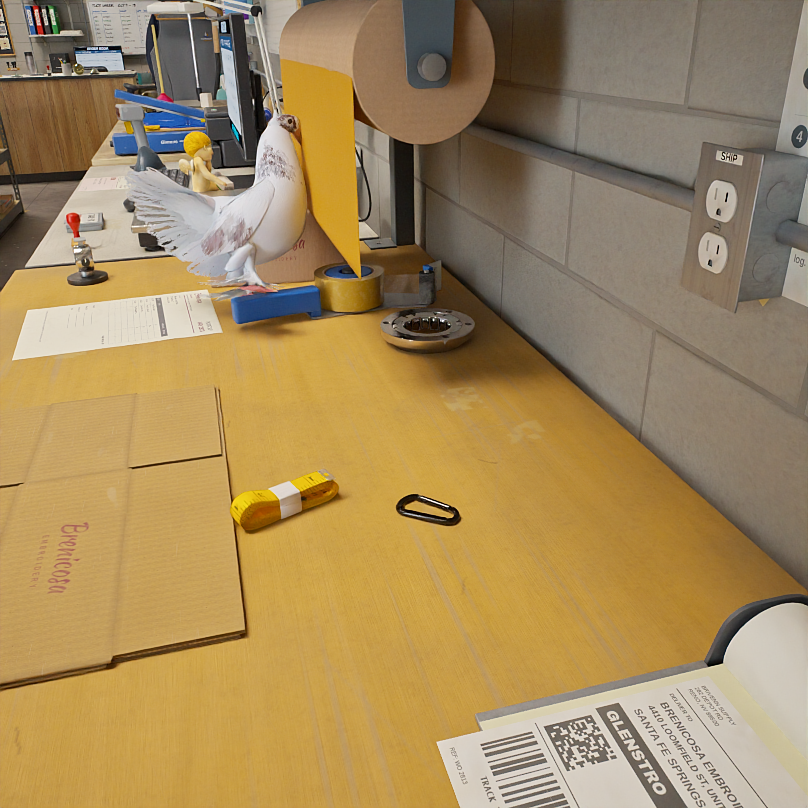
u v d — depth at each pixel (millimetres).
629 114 753
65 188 7085
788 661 376
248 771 443
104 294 1261
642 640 531
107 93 7216
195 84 5252
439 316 1069
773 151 560
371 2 732
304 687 499
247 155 1843
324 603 572
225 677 508
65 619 551
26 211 6190
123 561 610
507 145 1004
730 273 563
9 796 431
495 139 1038
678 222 699
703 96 640
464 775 352
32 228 5639
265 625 552
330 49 834
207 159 1807
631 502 684
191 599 567
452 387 910
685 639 531
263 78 4198
